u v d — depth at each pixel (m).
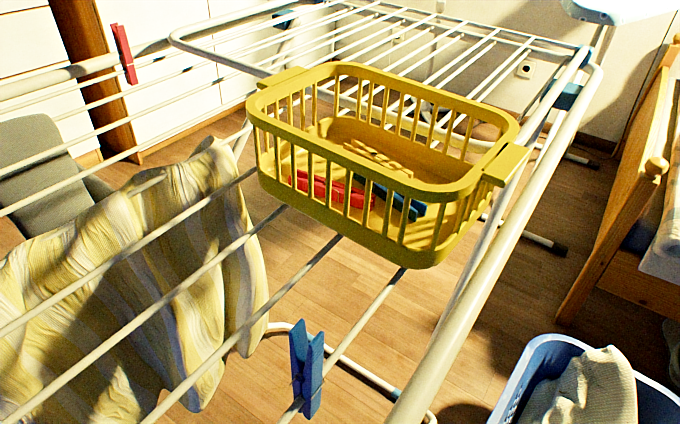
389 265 1.533
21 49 1.490
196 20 1.856
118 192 0.337
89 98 1.879
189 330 0.446
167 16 1.736
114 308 0.383
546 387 1.055
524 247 1.636
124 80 1.689
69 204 0.440
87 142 1.816
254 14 0.725
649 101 1.706
